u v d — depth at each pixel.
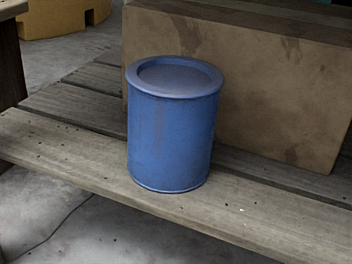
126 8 0.481
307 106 0.429
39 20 1.364
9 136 0.497
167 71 0.413
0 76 0.796
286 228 0.385
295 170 0.468
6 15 0.690
